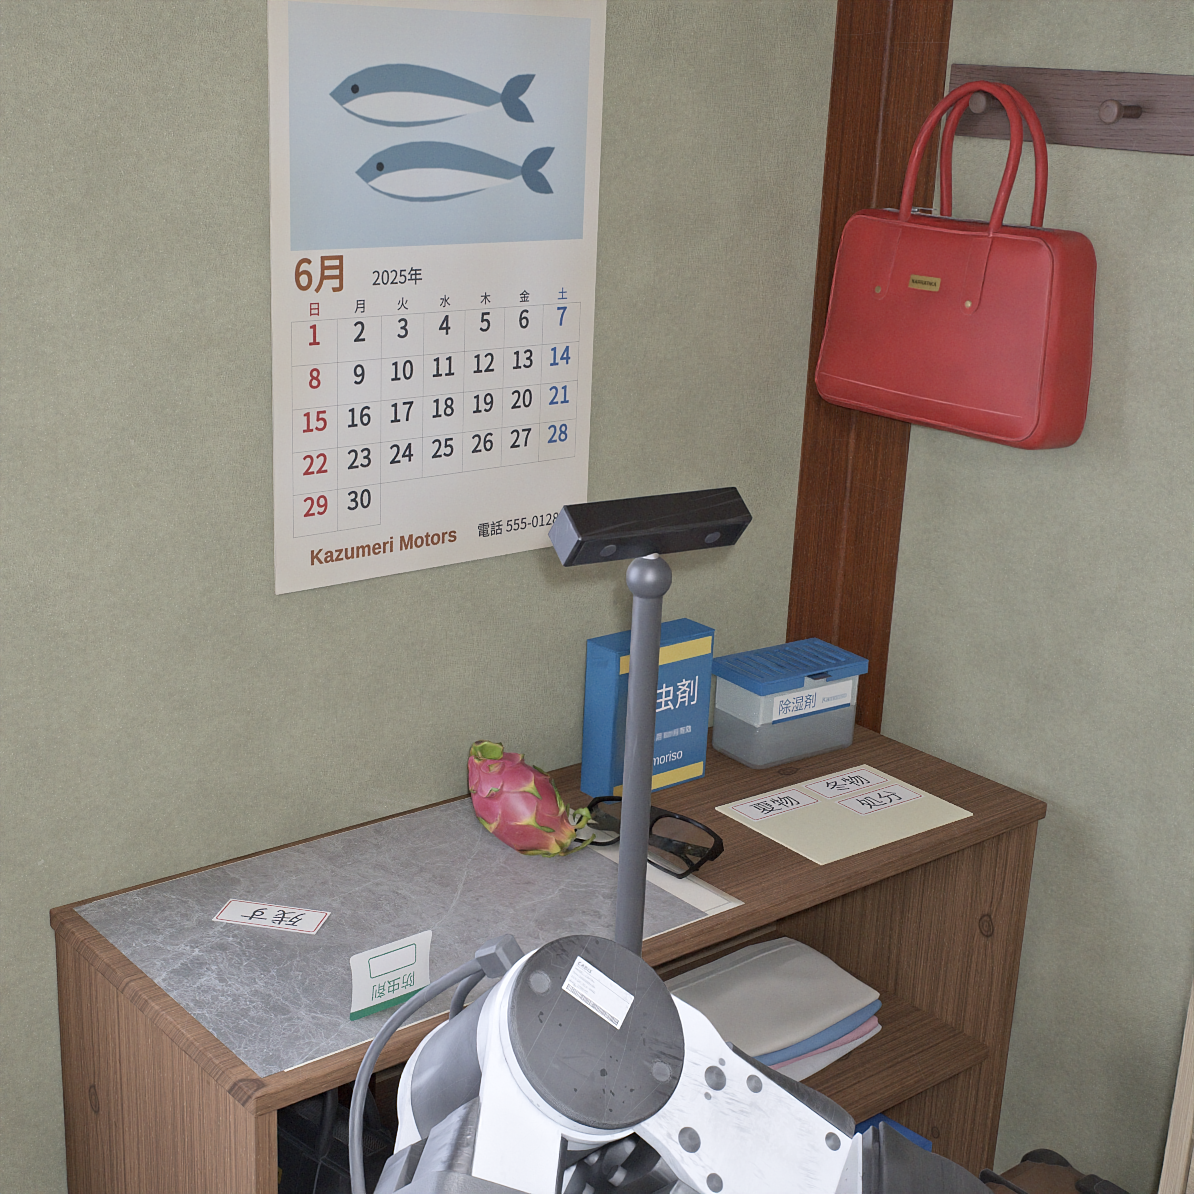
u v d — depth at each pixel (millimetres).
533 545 1739
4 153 1323
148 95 1383
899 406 1801
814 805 1773
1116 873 1830
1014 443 1716
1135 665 1773
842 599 2063
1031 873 1838
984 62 1798
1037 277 1675
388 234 1545
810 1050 1809
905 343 1779
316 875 1579
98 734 1498
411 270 1570
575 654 1827
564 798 1767
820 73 1837
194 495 1498
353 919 1504
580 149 1656
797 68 1815
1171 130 1634
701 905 1559
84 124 1356
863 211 1842
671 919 1530
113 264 1400
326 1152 1469
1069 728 1847
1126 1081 1862
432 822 1697
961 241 1734
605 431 1775
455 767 1762
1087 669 1818
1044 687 1863
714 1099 522
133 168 1390
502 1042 503
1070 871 1875
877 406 1830
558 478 1738
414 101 1529
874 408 1834
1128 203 1698
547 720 1825
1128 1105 1865
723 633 1961
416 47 1517
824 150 1869
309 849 1629
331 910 1518
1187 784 1748
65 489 1423
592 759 1762
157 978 1397
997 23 1779
